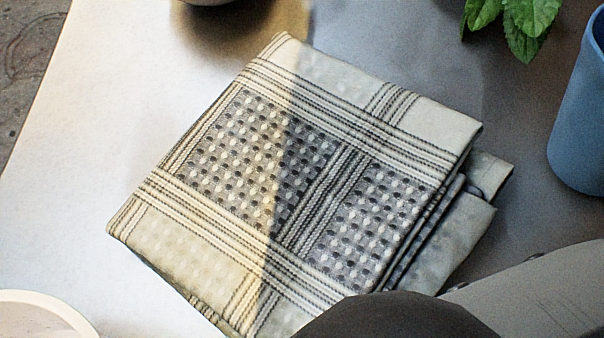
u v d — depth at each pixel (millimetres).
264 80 326
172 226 298
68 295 309
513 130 316
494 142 314
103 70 379
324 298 268
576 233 286
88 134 357
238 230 293
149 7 400
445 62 344
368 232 279
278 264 283
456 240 275
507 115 321
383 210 284
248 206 299
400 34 358
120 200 332
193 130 322
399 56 351
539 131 314
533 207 295
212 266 285
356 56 356
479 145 315
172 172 312
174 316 295
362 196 292
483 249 288
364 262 272
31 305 252
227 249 287
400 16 365
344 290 267
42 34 1580
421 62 346
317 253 282
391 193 288
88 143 354
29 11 1624
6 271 321
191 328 291
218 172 309
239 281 279
